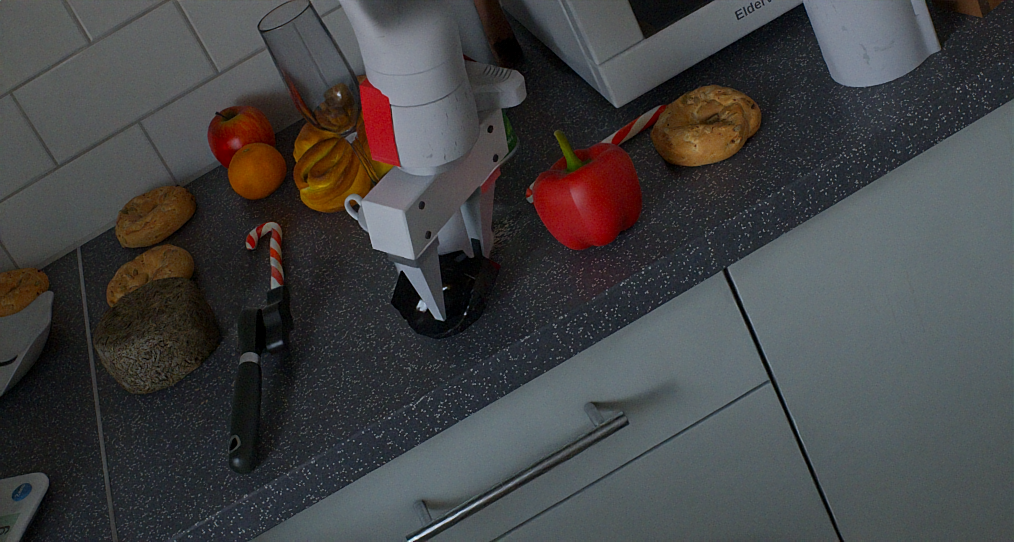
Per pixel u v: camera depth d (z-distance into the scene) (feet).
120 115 5.528
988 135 4.313
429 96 3.638
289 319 4.453
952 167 4.321
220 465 4.112
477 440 4.233
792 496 4.631
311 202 5.005
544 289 4.131
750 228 4.051
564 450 4.159
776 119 4.318
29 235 5.606
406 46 3.551
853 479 4.674
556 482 4.363
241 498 3.952
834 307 4.395
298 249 4.903
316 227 4.971
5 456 4.647
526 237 4.380
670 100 4.657
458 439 4.215
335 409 4.095
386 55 3.570
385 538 4.278
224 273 4.989
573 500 4.405
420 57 3.571
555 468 4.343
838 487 4.670
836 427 4.573
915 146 4.097
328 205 4.974
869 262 4.368
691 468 4.478
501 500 4.335
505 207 4.563
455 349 4.083
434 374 4.032
